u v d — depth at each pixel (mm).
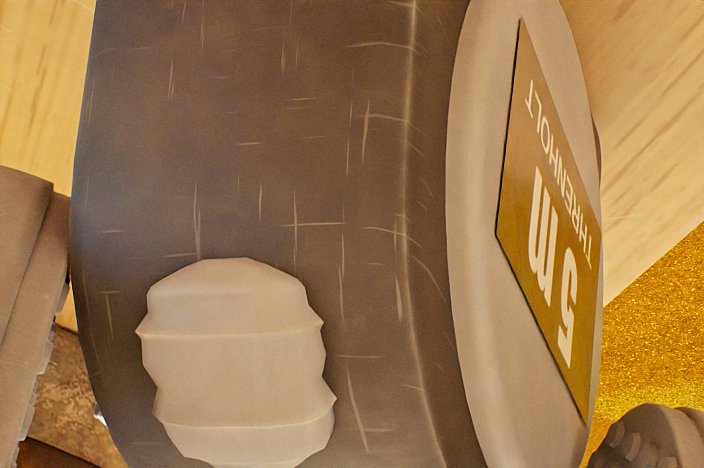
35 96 206
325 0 124
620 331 2078
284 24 125
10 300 120
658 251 216
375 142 118
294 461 123
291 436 120
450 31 128
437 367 121
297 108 122
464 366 126
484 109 127
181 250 123
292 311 118
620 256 218
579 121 162
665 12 170
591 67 181
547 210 145
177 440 124
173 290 120
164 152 125
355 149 119
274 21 125
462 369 127
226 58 126
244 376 119
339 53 122
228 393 120
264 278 118
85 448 259
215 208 122
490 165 127
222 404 121
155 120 126
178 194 123
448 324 124
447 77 127
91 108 129
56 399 259
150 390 127
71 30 191
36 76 201
